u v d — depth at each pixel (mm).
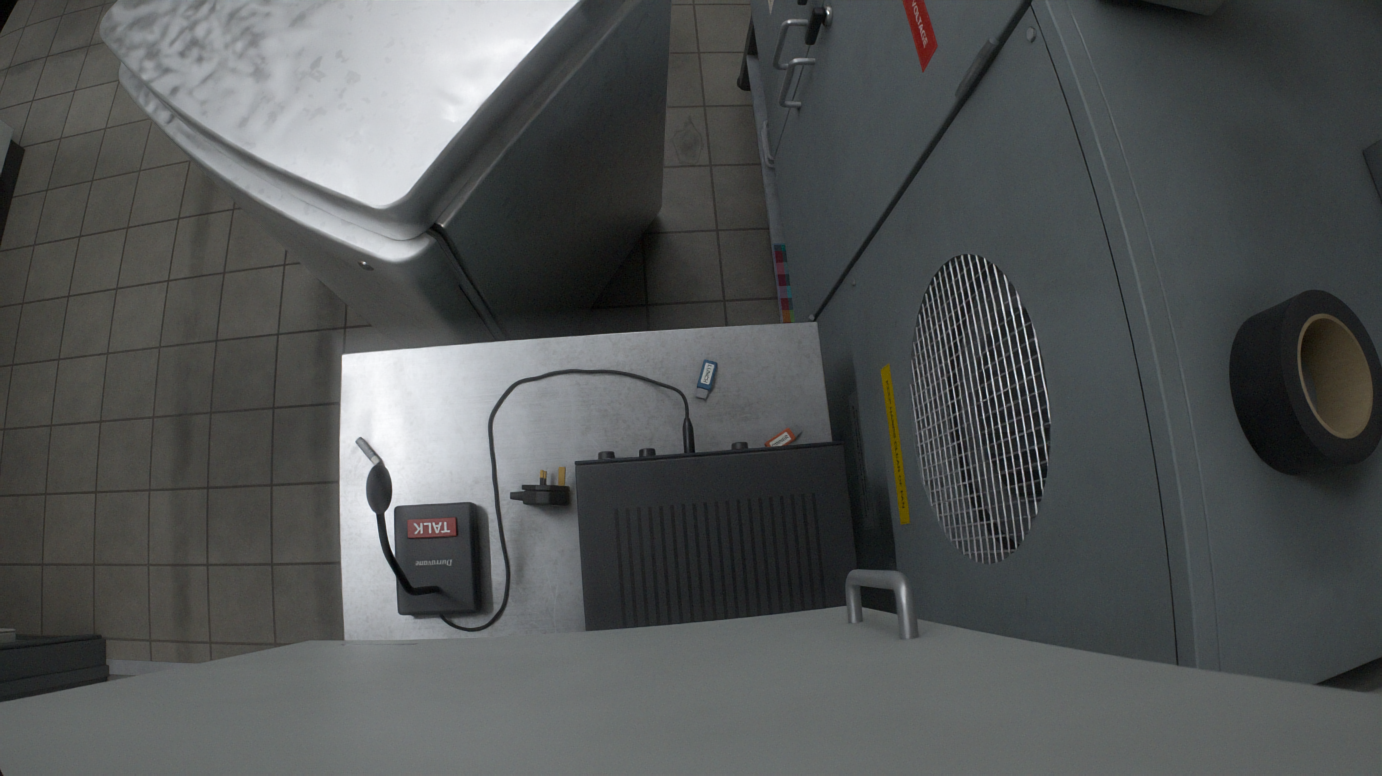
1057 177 476
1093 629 461
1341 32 499
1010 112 529
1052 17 446
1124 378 422
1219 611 357
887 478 908
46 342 1620
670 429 871
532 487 795
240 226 1751
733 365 895
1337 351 372
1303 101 464
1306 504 378
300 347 1694
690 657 366
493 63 829
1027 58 489
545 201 1120
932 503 769
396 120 801
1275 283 414
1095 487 461
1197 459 378
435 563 781
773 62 1174
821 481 775
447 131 803
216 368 1659
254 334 1689
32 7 1873
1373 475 389
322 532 1599
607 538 742
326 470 1633
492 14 847
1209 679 165
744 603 739
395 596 796
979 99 577
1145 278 401
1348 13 509
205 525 1569
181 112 784
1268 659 353
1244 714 130
